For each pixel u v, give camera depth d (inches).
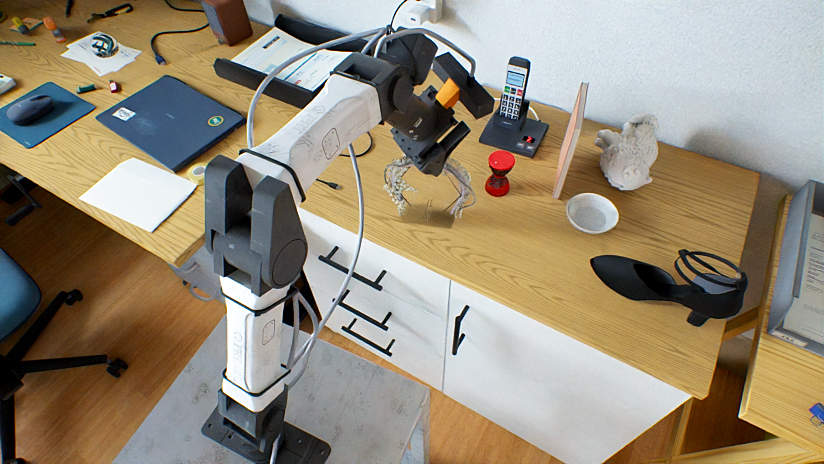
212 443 29.01
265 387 23.87
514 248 35.73
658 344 30.82
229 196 18.66
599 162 40.78
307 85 48.34
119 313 66.93
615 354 30.92
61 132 46.83
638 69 39.33
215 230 19.46
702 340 30.88
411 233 36.90
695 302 29.31
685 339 30.96
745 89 36.19
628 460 53.43
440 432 55.92
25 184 80.67
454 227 37.11
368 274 42.85
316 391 30.70
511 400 46.27
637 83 40.20
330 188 40.04
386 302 45.27
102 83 51.52
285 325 33.60
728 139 39.53
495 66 46.33
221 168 18.30
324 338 63.58
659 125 41.82
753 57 34.42
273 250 18.51
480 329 38.92
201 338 64.20
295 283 68.90
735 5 32.78
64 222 77.38
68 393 60.27
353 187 40.02
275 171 18.29
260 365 22.87
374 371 31.37
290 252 19.65
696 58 36.44
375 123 22.76
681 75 37.89
